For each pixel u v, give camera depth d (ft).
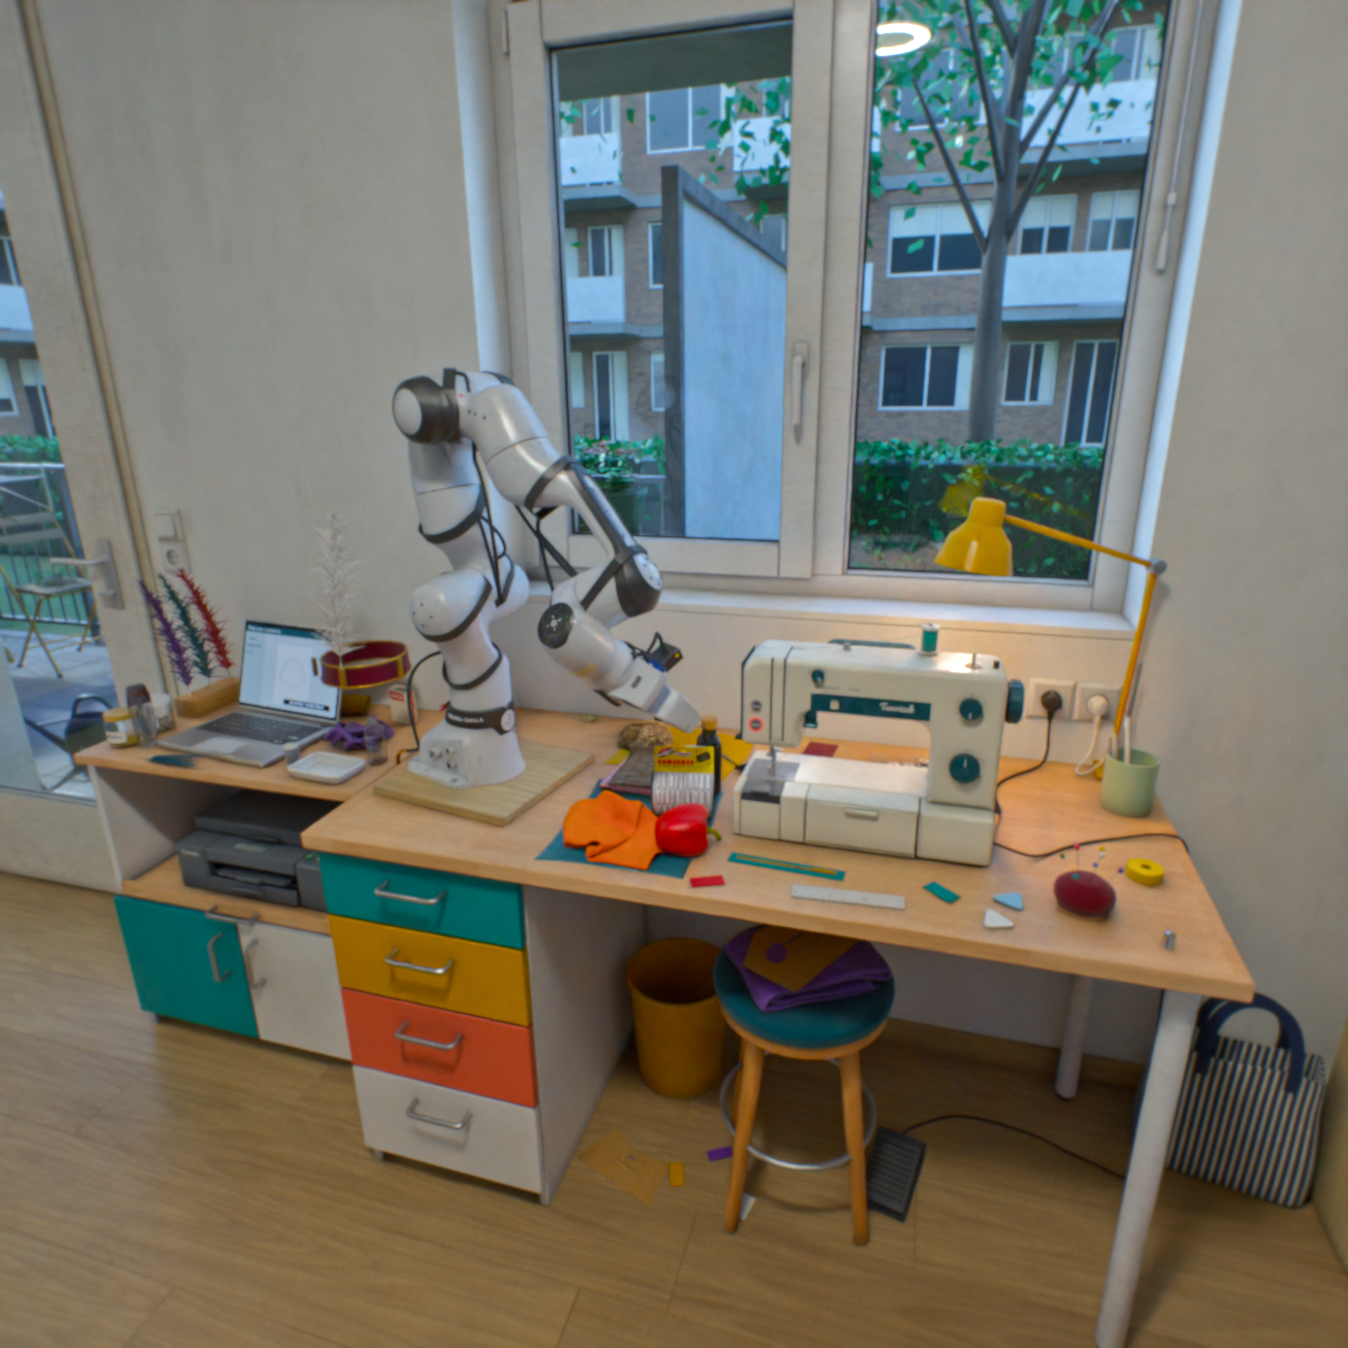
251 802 6.552
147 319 6.454
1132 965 3.559
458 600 4.659
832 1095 6.035
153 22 5.729
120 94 5.957
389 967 4.903
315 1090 6.134
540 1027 4.887
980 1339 4.485
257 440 6.502
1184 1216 5.130
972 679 4.090
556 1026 5.120
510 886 4.462
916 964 6.252
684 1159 5.550
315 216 5.819
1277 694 5.014
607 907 5.840
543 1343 4.492
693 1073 5.945
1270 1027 5.636
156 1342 4.520
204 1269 4.893
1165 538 4.933
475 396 4.301
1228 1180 5.255
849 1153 4.851
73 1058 6.457
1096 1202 5.225
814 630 5.701
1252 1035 5.688
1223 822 5.323
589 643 4.069
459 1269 4.875
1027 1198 5.256
